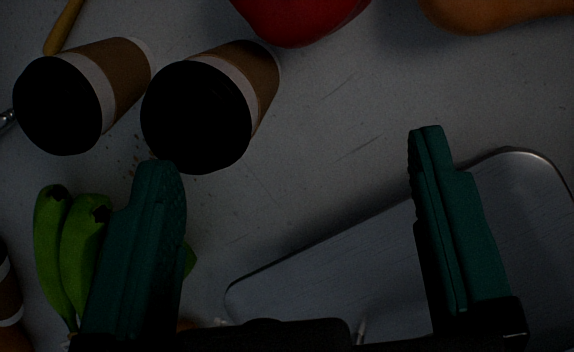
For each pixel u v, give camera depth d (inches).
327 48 13.82
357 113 14.47
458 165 14.36
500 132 13.57
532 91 12.81
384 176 15.17
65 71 11.71
